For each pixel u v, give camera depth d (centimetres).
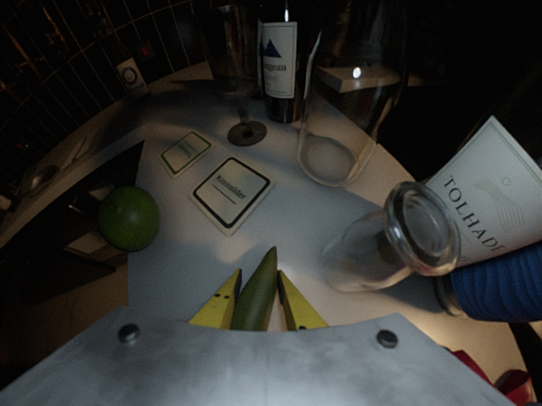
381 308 10.8
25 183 39.3
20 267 36.5
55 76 33.1
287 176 19.6
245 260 14.7
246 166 20.9
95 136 37.3
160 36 49.1
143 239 12.9
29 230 32.8
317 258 14.1
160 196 20.1
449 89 66.4
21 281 41.9
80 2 21.3
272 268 12.1
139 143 40.3
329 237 15.0
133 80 39.5
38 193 28.9
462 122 142.4
